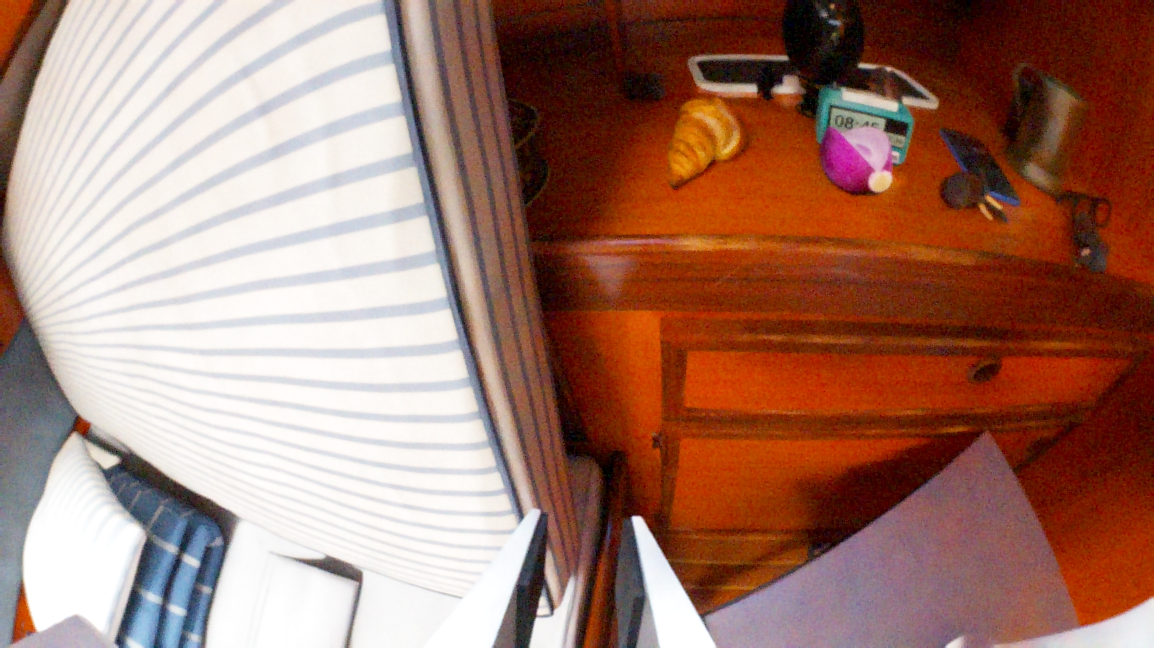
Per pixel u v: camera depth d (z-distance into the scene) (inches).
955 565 9.80
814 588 11.45
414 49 5.40
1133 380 7.44
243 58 5.16
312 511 13.75
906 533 11.32
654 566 2.74
